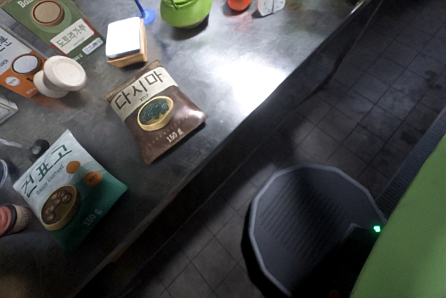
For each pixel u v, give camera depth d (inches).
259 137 40.55
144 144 14.29
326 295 29.25
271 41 17.90
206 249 42.56
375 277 6.21
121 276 34.48
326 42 18.14
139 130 14.44
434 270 4.80
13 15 14.20
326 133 48.42
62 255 13.49
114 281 34.33
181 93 15.40
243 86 16.57
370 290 6.09
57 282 12.92
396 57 53.48
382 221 31.77
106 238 13.56
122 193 13.64
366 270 6.75
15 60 16.43
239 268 40.61
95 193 13.32
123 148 15.86
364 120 48.43
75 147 14.96
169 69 18.16
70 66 15.32
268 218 33.90
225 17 19.66
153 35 19.98
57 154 14.48
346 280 24.35
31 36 19.50
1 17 18.12
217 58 17.95
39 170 14.24
